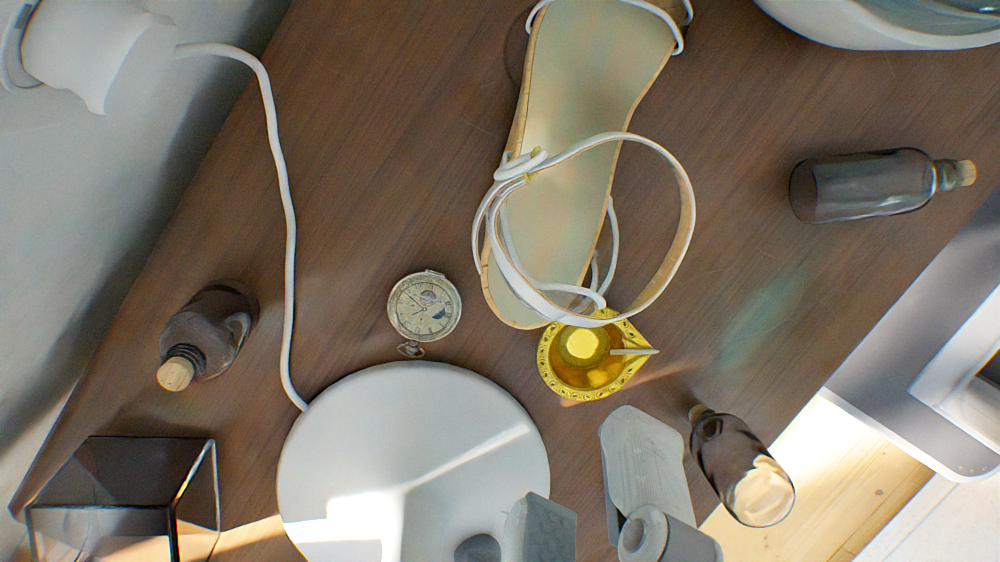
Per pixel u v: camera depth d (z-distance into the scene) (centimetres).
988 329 111.8
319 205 42.3
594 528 51.0
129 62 19.5
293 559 50.0
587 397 44.8
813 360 47.8
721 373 47.7
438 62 40.2
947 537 140.5
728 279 45.6
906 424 117.1
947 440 118.6
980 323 111.3
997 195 105.5
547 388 47.2
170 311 43.7
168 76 34.7
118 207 39.8
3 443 46.8
